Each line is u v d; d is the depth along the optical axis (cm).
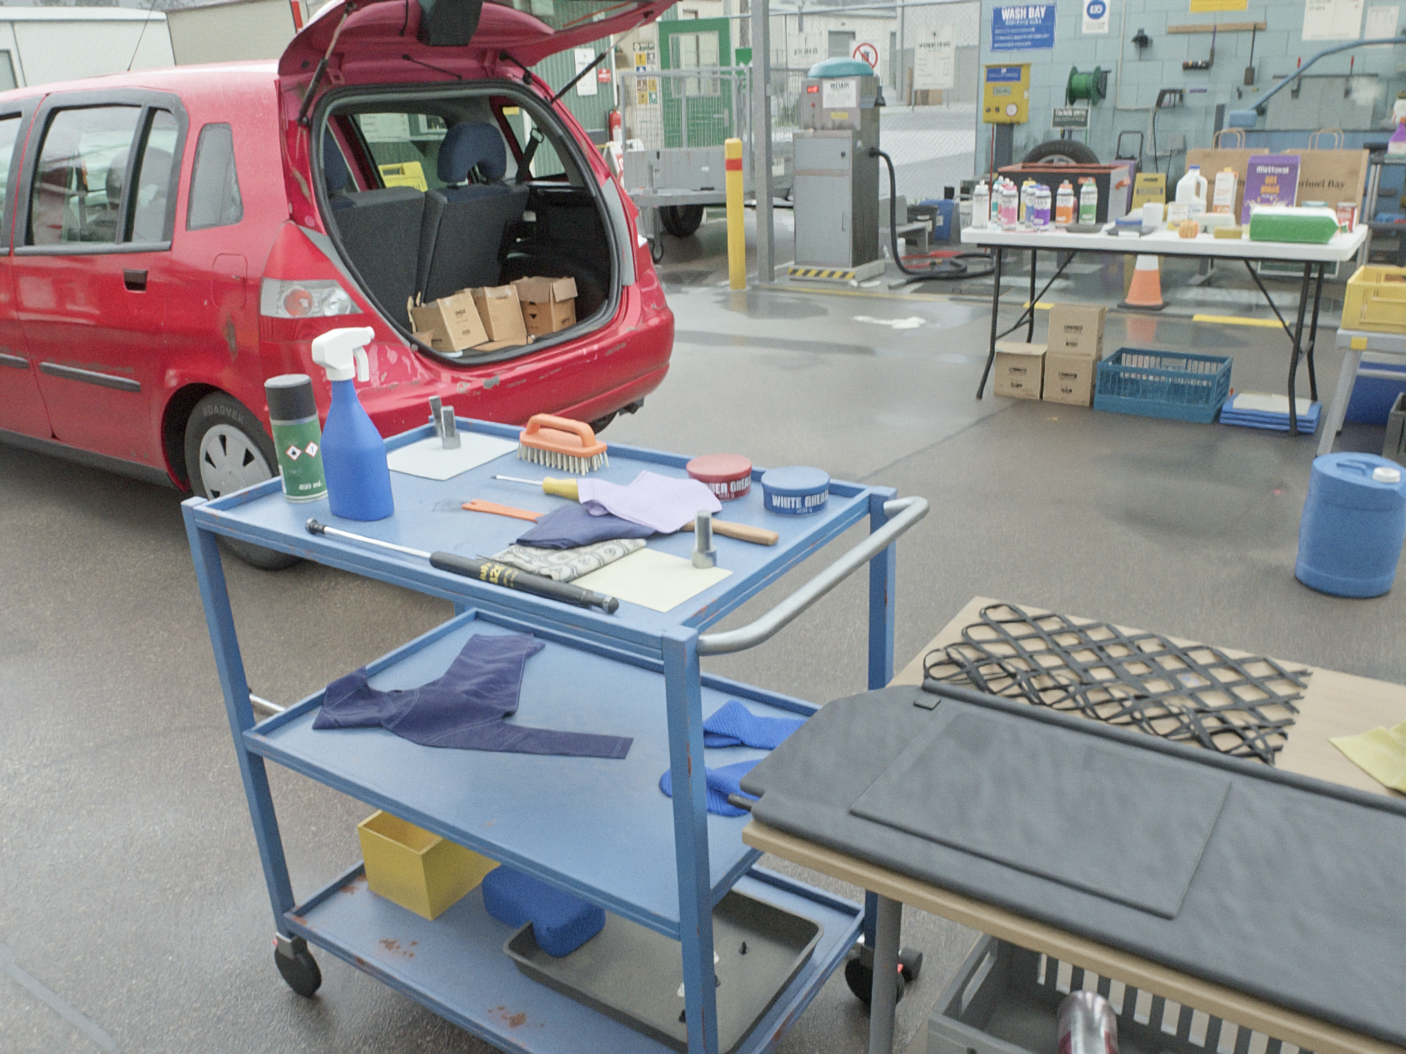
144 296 343.8
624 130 965.1
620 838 146.1
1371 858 100.3
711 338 654.9
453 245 412.2
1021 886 98.4
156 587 354.0
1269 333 612.6
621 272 409.6
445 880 184.1
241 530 152.3
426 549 144.2
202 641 317.3
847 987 187.5
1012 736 120.4
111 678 298.9
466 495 162.6
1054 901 96.4
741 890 179.6
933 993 185.4
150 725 275.5
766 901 176.9
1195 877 98.7
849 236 795.7
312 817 237.9
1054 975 136.6
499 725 172.4
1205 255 443.1
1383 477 304.2
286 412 157.4
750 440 470.1
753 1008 162.6
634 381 410.7
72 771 257.6
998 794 110.4
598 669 188.4
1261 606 310.1
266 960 198.6
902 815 107.6
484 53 384.5
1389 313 391.2
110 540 393.9
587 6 1132.1
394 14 332.8
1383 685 130.3
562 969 171.4
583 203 427.0
